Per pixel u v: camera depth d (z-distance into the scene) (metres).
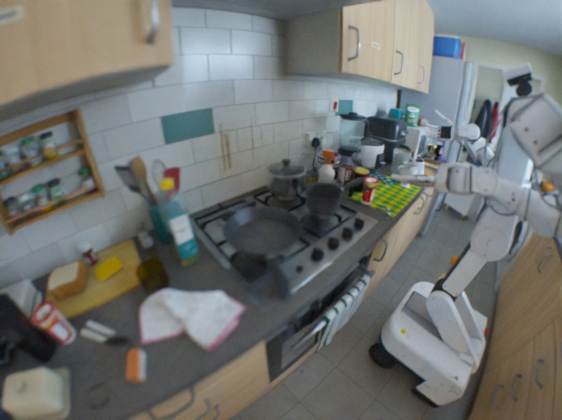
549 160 0.258
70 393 0.255
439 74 1.325
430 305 0.822
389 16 0.738
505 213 0.478
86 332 0.378
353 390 0.931
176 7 0.503
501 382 0.511
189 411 0.465
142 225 0.678
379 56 0.804
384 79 0.902
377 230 0.751
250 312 0.489
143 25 0.292
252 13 0.651
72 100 0.441
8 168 0.337
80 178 0.544
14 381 0.186
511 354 0.574
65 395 0.244
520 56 1.224
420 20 0.957
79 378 0.290
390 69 0.907
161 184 0.498
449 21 1.439
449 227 2.167
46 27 0.181
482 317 0.826
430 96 1.470
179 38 0.565
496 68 1.535
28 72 0.195
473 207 2.143
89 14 0.219
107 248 0.679
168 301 0.452
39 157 0.410
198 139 0.774
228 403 0.618
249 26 0.685
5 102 0.185
